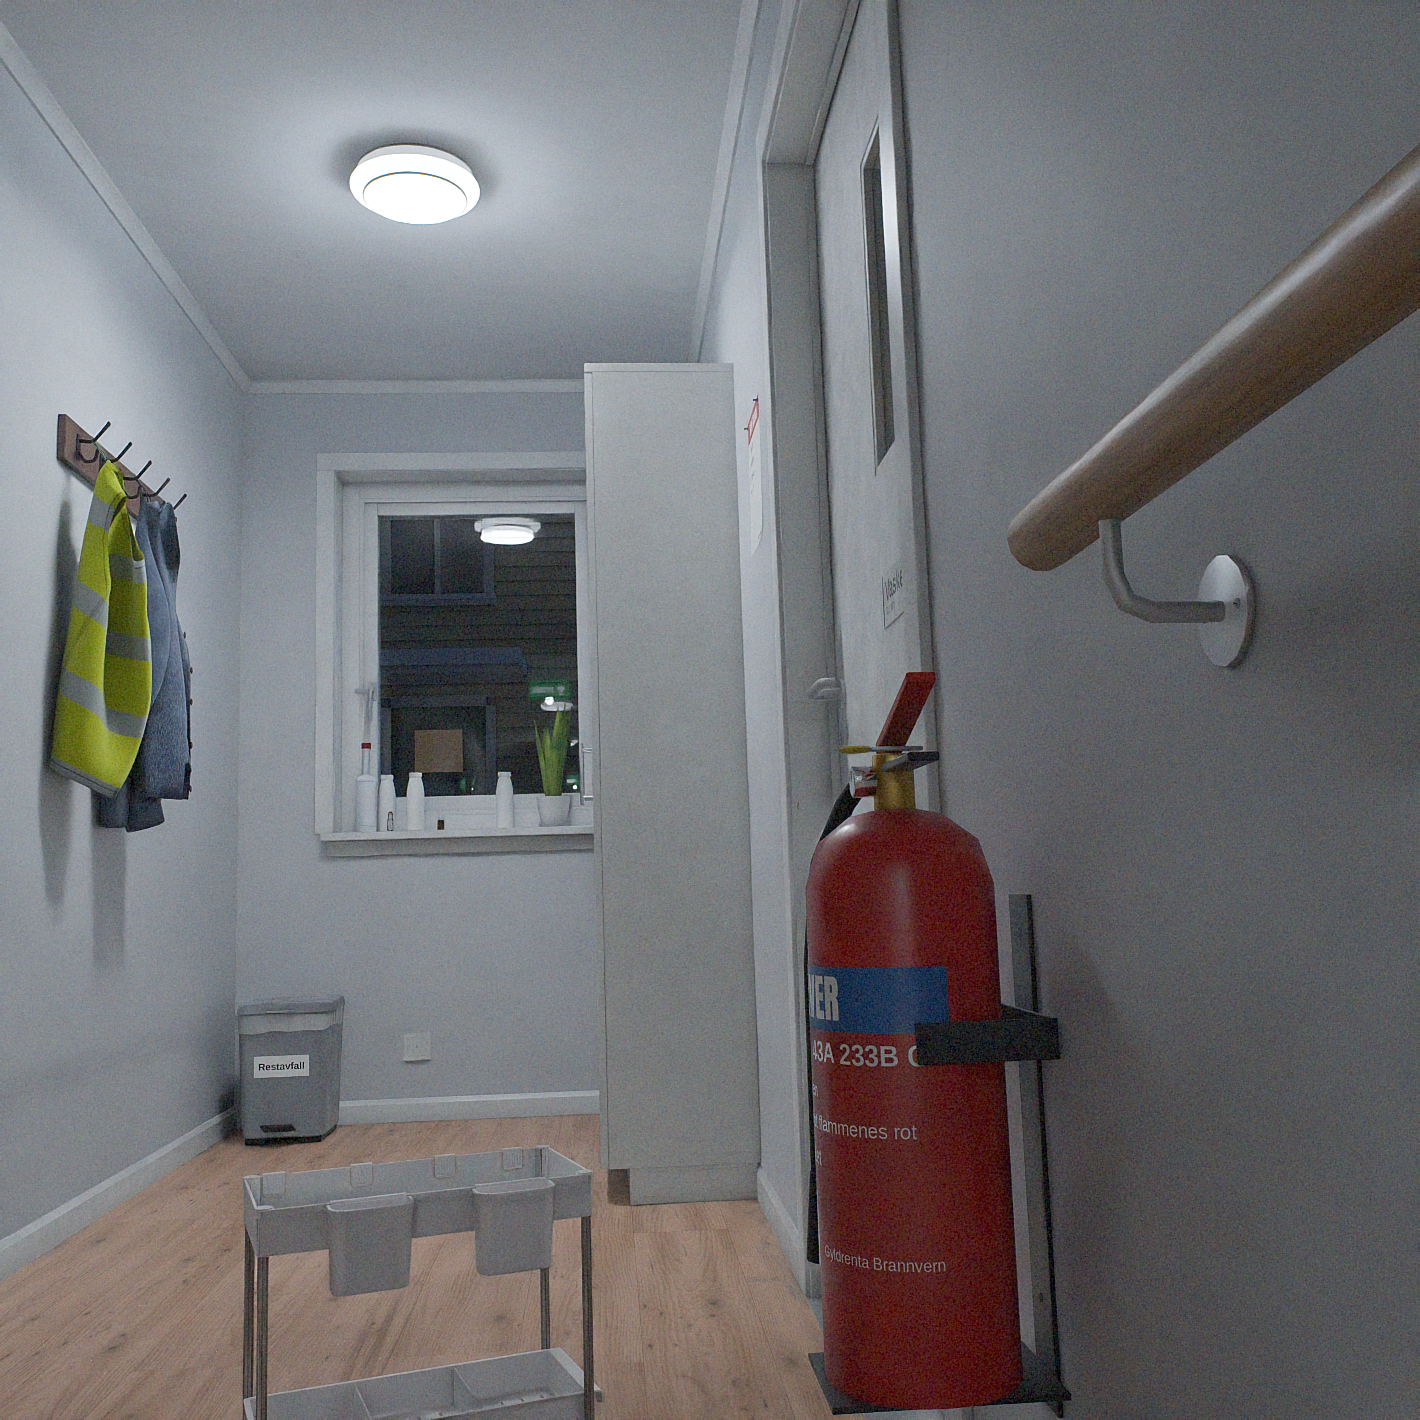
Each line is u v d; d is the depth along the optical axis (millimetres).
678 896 3137
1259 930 703
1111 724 902
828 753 2436
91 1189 3062
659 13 2697
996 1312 1001
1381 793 590
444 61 2830
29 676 2803
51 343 2954
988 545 1178
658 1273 2498
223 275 3762
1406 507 567
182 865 3788
